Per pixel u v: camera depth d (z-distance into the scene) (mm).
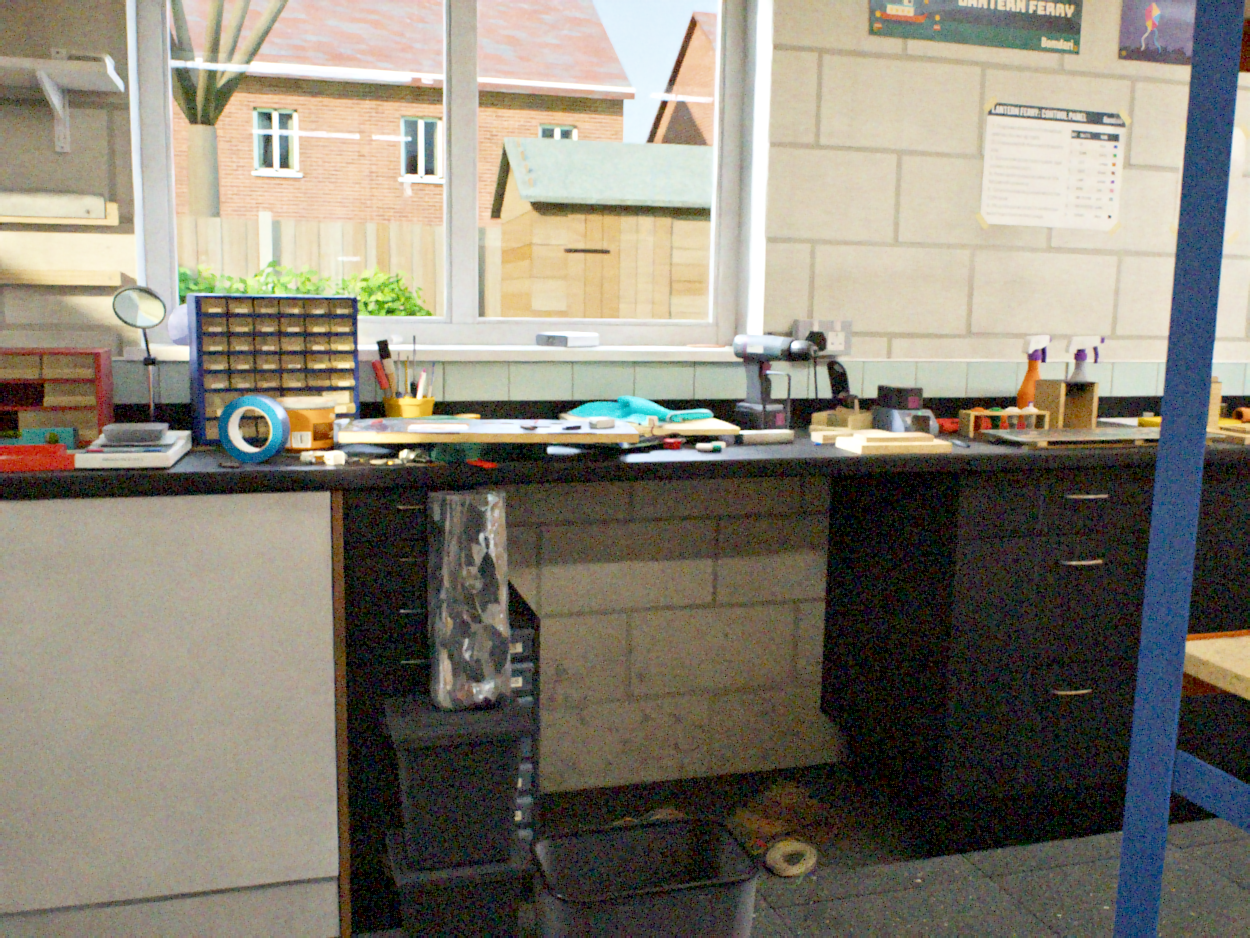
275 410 2007
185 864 2030
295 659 2030
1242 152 3127
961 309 2957
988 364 2994
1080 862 2528
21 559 1879
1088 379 2907
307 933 2164
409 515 2049
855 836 2635
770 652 2950
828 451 2323
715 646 2902
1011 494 2399
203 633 1979
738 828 2665
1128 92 3000
